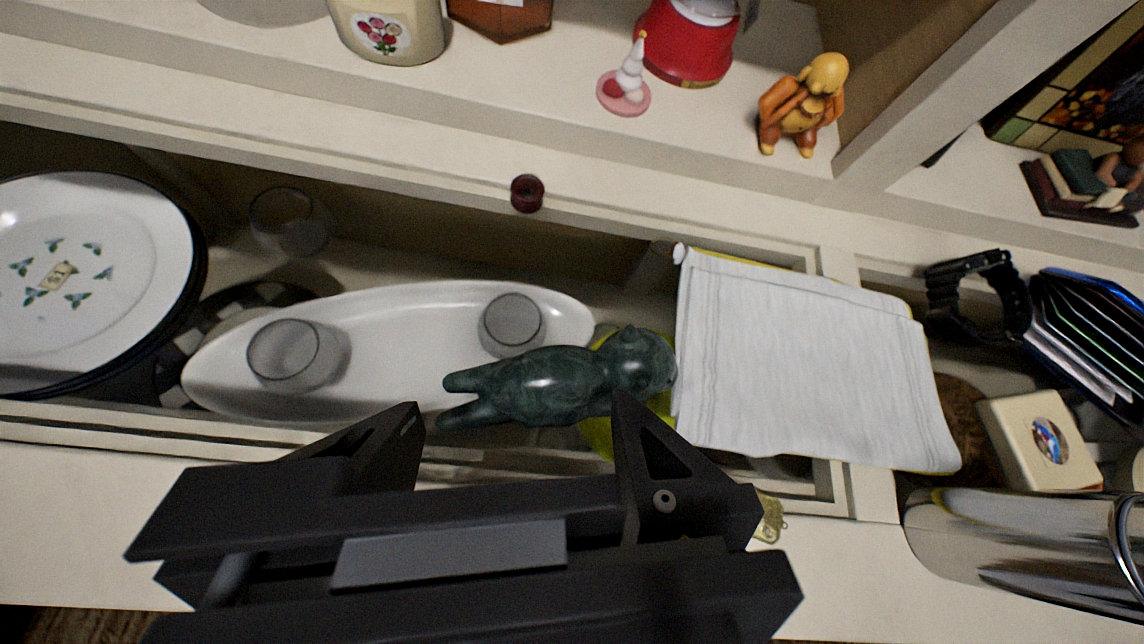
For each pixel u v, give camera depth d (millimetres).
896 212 344
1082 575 178
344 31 257
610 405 240
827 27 374
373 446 105
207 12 262
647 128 298
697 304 275
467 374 229
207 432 228
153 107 264
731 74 338
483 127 299
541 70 299
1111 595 171
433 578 73
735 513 107
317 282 852
